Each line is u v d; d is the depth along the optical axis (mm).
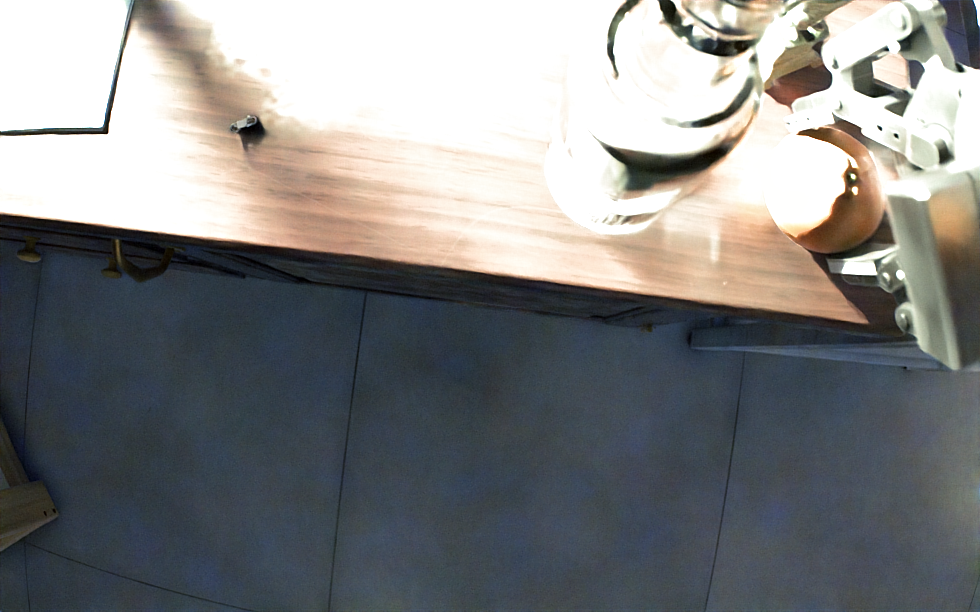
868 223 305
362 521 1118
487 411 1132
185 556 1111
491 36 355
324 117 352
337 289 1036
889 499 1118
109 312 1144
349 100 352
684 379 1136
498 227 347
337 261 348
